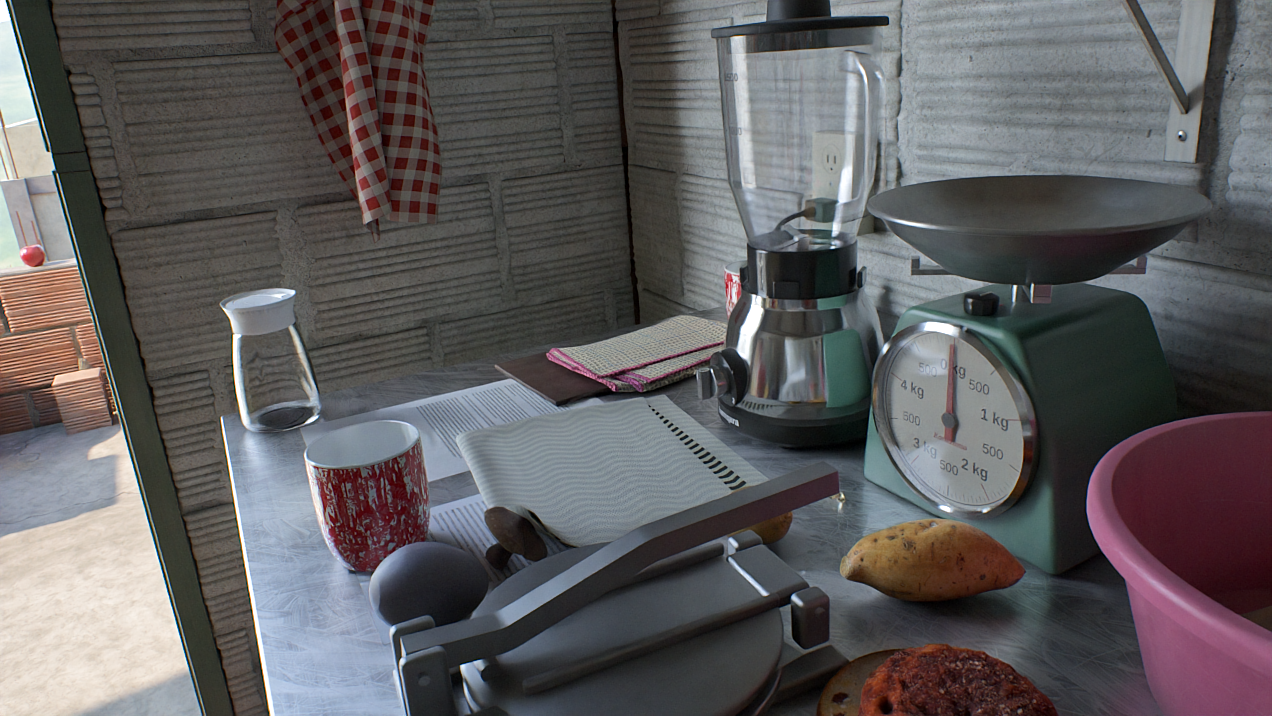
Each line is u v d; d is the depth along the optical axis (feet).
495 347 4.954
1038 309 2.064
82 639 6.717
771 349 2.594
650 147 4.744
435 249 4.662
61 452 10.223
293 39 4.030
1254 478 1.824
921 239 1.957
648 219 4.940
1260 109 2.052
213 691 4.685
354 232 4.448
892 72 3.054
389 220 4.518
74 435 10.702
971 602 1.906
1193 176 2.218
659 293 5.060
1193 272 2.261
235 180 4.136
